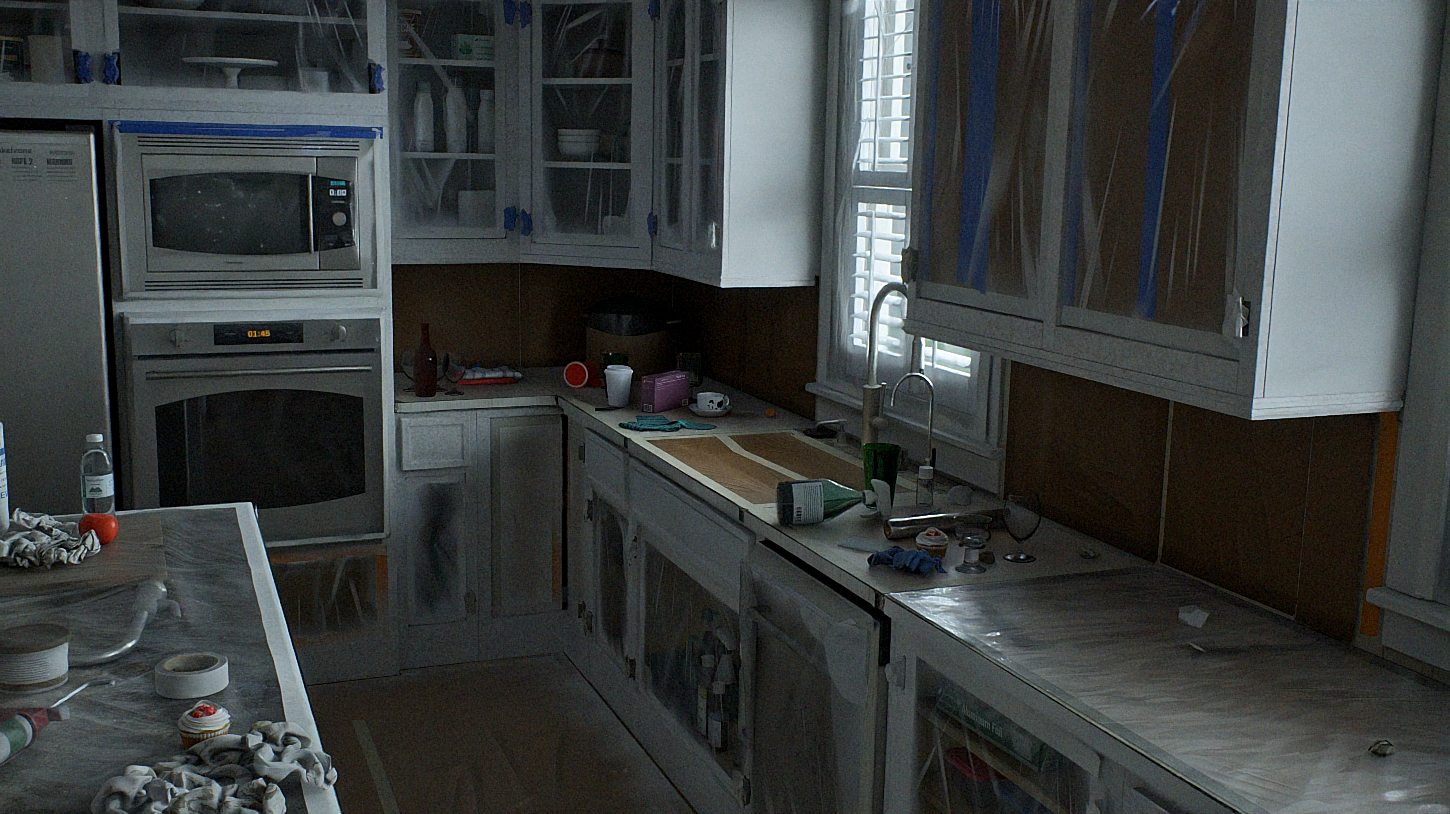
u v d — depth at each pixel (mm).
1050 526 3175
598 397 4737
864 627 2706
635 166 4727
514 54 4828
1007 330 2789
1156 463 2881
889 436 3921
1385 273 2224
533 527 4851
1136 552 2953
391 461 4575
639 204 4742
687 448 3979
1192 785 1871
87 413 4122
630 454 4147
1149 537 2912
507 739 4203
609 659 4472
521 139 4870
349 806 3758
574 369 4903
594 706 4466
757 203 4182
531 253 4923
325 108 4318
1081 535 3103
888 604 2633
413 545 4706
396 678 4669
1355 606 2416
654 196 4707
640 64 4664
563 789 3880
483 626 4833
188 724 1907
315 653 4593
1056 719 2147
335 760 4038
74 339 4076
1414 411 2264
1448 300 2193
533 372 5245
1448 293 2193
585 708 4449
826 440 4101
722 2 4078
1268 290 2145
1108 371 2495
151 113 4142
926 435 3670
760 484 3607
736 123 4115
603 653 4525
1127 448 2955
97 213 4047
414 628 4744
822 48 4175
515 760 4059
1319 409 2213
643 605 4136
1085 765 2133
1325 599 2462
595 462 4414
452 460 4675
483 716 4370
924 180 3080
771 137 4163
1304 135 2119
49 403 4080
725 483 3530
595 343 5122
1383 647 2365
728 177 4136
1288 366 2183
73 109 4065
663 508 3830
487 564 4801
